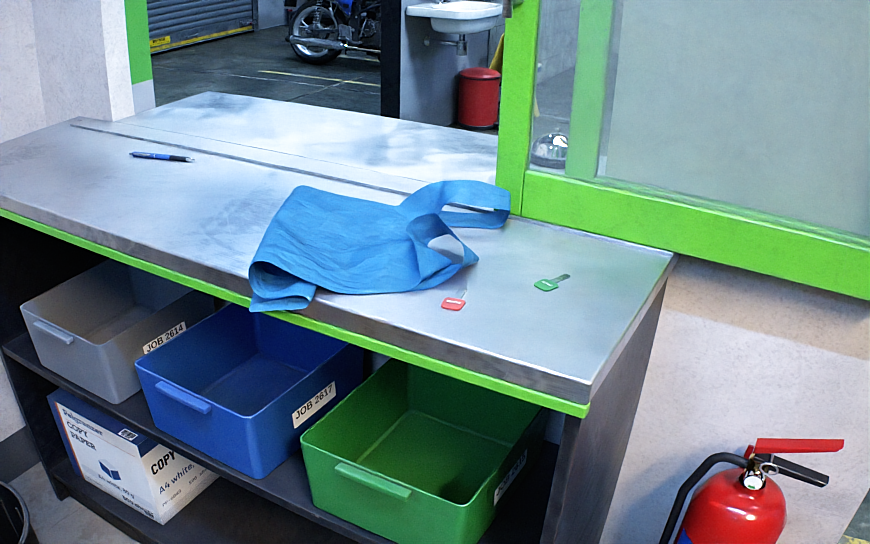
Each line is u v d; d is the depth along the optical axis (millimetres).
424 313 771
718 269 946
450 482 1125
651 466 1143
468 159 1214
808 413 962
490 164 1193
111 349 1218
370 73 5978
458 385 1210
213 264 863
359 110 4918
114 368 1236
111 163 1193
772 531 899
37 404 1549
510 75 910
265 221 977
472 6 4078
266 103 1534
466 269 862
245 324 1379
